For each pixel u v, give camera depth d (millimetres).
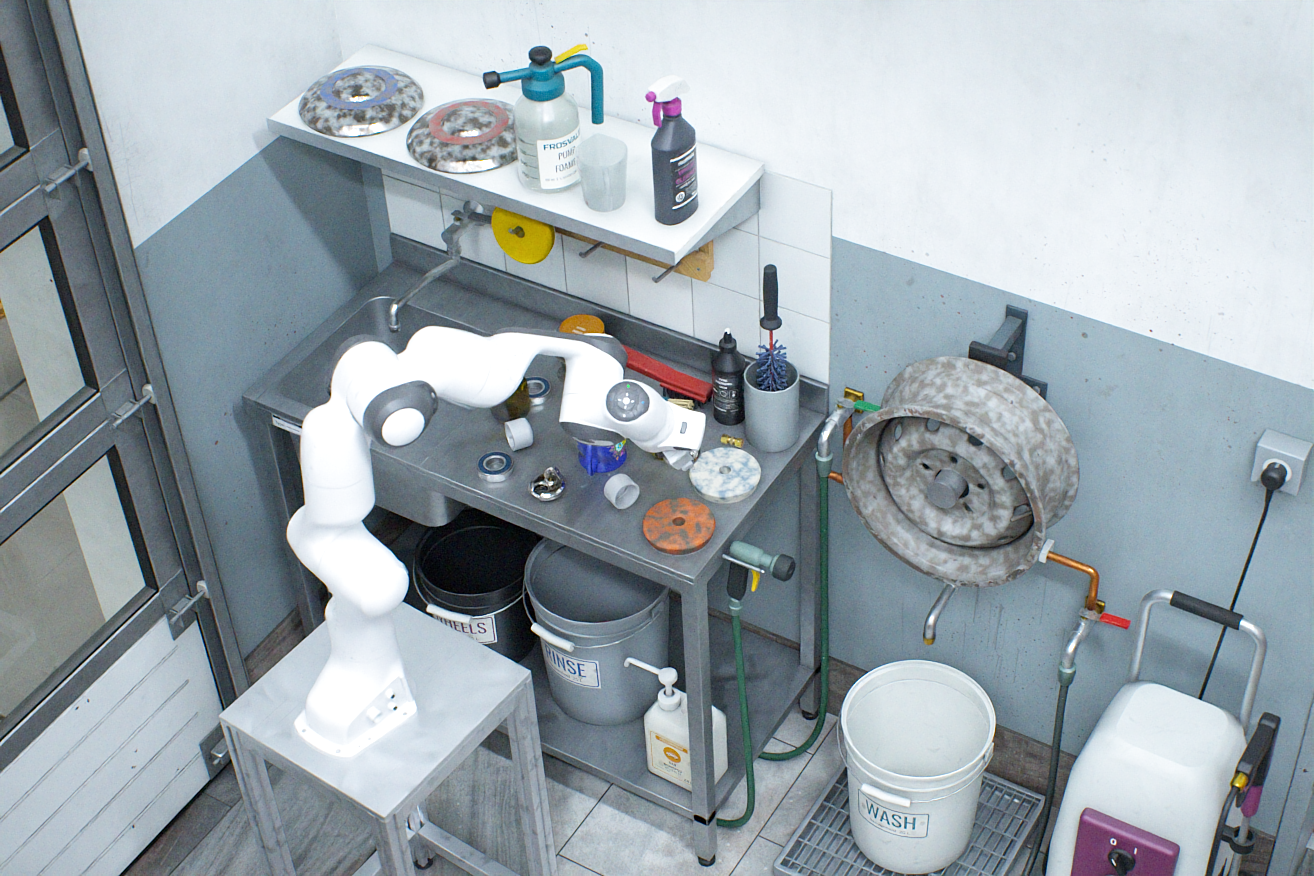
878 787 3972
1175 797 3590
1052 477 3477
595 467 3810
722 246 3827
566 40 3729
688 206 3503
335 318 4226
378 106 3769
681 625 4508
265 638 4509
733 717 4303
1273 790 3925
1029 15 3169
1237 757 3651
